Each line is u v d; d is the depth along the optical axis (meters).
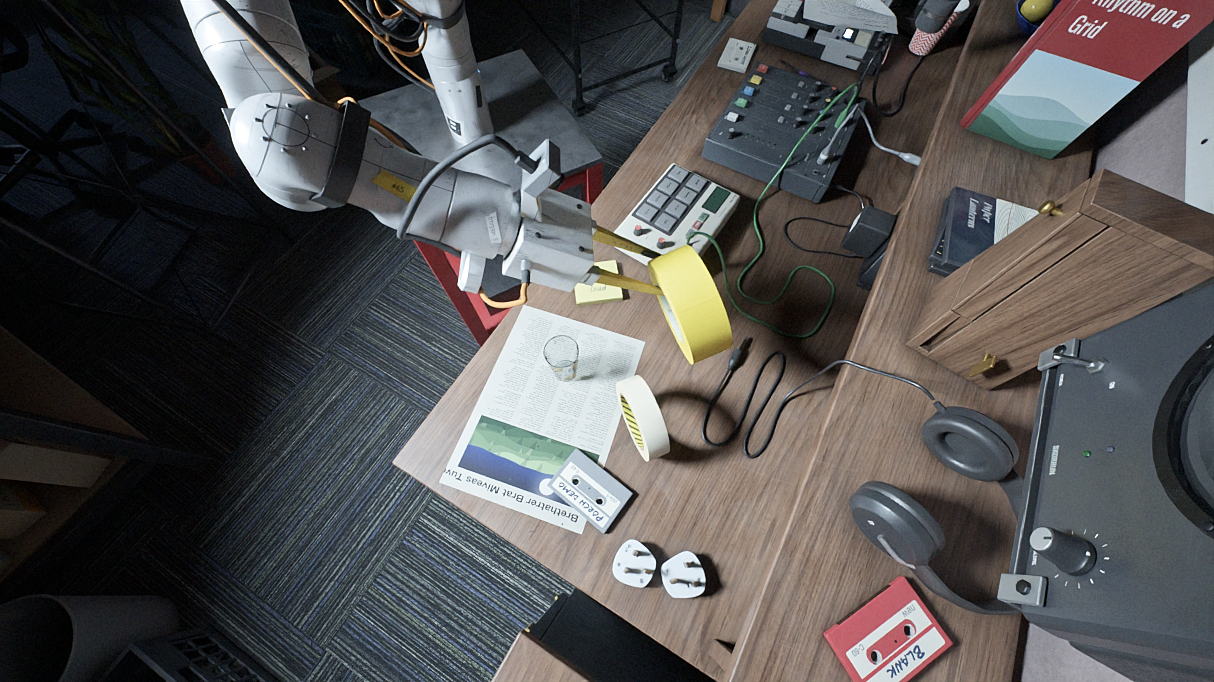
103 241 1.553
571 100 2.031
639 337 0.711
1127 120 0.688
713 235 0.756
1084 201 0.366
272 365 1.461
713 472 0.624
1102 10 0.545
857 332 0.569
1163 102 0.632
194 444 1.348
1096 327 0.413
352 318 1.539
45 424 0.923
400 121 0.986
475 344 1.506
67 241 1.652
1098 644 0.168
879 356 0.545
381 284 1.599
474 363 0.686
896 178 0.867
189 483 1.301
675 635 0.541
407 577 1.209
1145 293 0.374
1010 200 0.657
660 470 0.624
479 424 0.646
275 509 1.275
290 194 0.350
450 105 0.878
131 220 1.698
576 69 1.766
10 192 1.744
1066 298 0.411
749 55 1.005
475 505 0.599
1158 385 0.182
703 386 0.678
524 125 0.988
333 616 1.168
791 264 0.776
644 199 0.780
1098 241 0.369
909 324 0.565
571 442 0.637
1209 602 0.135
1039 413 0.233
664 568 0.554
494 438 0.638
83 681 0.923
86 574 1.198
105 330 1.502
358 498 1.292
